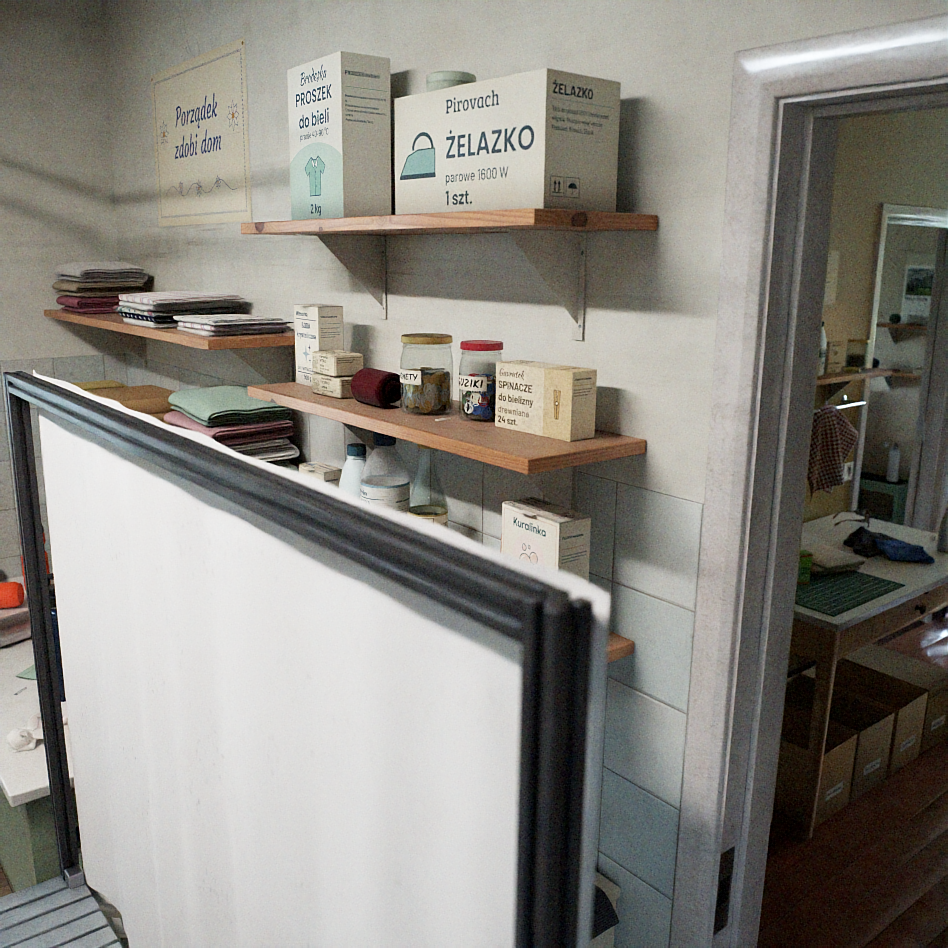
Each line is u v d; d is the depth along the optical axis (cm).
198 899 117.8
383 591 71.5
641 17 117.6
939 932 255.7
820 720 287.3
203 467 86.0
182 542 104.5
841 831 302.5
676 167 116.7
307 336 172.6
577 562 128.6
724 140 110.6
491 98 116.3
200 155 229.1
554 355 139.1
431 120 125.8
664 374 122.9
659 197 119.5
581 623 51.2
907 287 582.8
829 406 361.9
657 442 125.5
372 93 153.0
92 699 150.9
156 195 256.2
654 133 118.6
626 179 123.4
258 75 200.1
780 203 107.0
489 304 149.4
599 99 115.1
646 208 121.4
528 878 55.4
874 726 318.4
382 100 154.3
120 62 264.8
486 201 119.8
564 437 125.1
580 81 112.4
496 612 54.6
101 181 280.8
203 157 227.8
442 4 148.2
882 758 327.5
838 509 400.7
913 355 586.0
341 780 83.0
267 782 94.5
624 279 126.1
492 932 66.6
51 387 131.9
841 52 96.0
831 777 304.9
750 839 128.7
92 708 151.6
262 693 92.2
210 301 210.4
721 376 114.0
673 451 123.5
